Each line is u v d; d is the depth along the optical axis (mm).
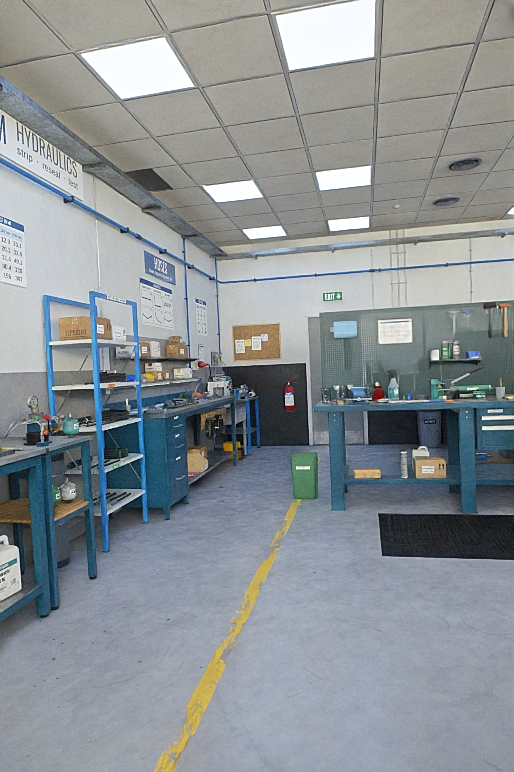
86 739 1728
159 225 5827
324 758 1599
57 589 2730
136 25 2830
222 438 8049
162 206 5347
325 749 1637
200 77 3372
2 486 3164
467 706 1808
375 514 4180
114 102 3641
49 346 3600
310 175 5224
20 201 3432
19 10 2660
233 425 6551
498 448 4044
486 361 4679
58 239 3856
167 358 5391
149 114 3831
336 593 2767
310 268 7838
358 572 3033
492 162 5068
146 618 2579
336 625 2426
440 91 3677
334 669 2073
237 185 5407
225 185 5391
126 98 3578
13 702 1942
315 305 7845
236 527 4005
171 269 6115
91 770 1589
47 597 2642
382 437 7713
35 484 2598
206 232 7239
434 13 2834
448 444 4723
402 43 3098
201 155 4617
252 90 3563
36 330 3557
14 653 2294
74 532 3915
